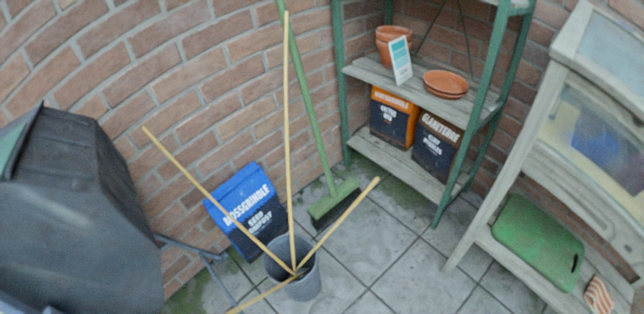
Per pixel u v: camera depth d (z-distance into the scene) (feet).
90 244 0.931
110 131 1.615
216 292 3.321
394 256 3.430
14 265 0.590
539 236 2.400
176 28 1.496
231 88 2.255
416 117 3.267
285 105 2.135
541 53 1.800
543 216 2.522
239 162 2.925
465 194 3.862
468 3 1.985
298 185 4.001
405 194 3.924
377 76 2.687
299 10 2.121
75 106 1.249
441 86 2.433
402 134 3.405
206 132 2.381
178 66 1.744
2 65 0.506
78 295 0.976
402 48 2.378
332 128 3.723
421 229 3.604
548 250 2.306
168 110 1.930
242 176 2.790
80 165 0.904
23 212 0.572
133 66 1.446
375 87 3.213
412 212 3.758
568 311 2.027
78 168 0.878
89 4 0.832
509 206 2.623
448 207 3.762
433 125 2.869
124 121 1.670
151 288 1.396
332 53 2.799
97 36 1.058
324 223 3.762
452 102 2.374
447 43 2.563
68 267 0.869
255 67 2.279
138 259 1.216
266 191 2.968
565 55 0.826
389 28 2.557
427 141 3.063
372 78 2.665
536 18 1.574
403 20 2.728
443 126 2.796
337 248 3.547
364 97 3.743
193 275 3.456
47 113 0.925
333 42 2.695
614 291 2.015
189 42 1.661
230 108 2.396
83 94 1.249
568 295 2.112
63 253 0.819
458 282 3.169
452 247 3.428
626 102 0.686
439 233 3.552
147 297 1.405
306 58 2.615
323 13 2.313
